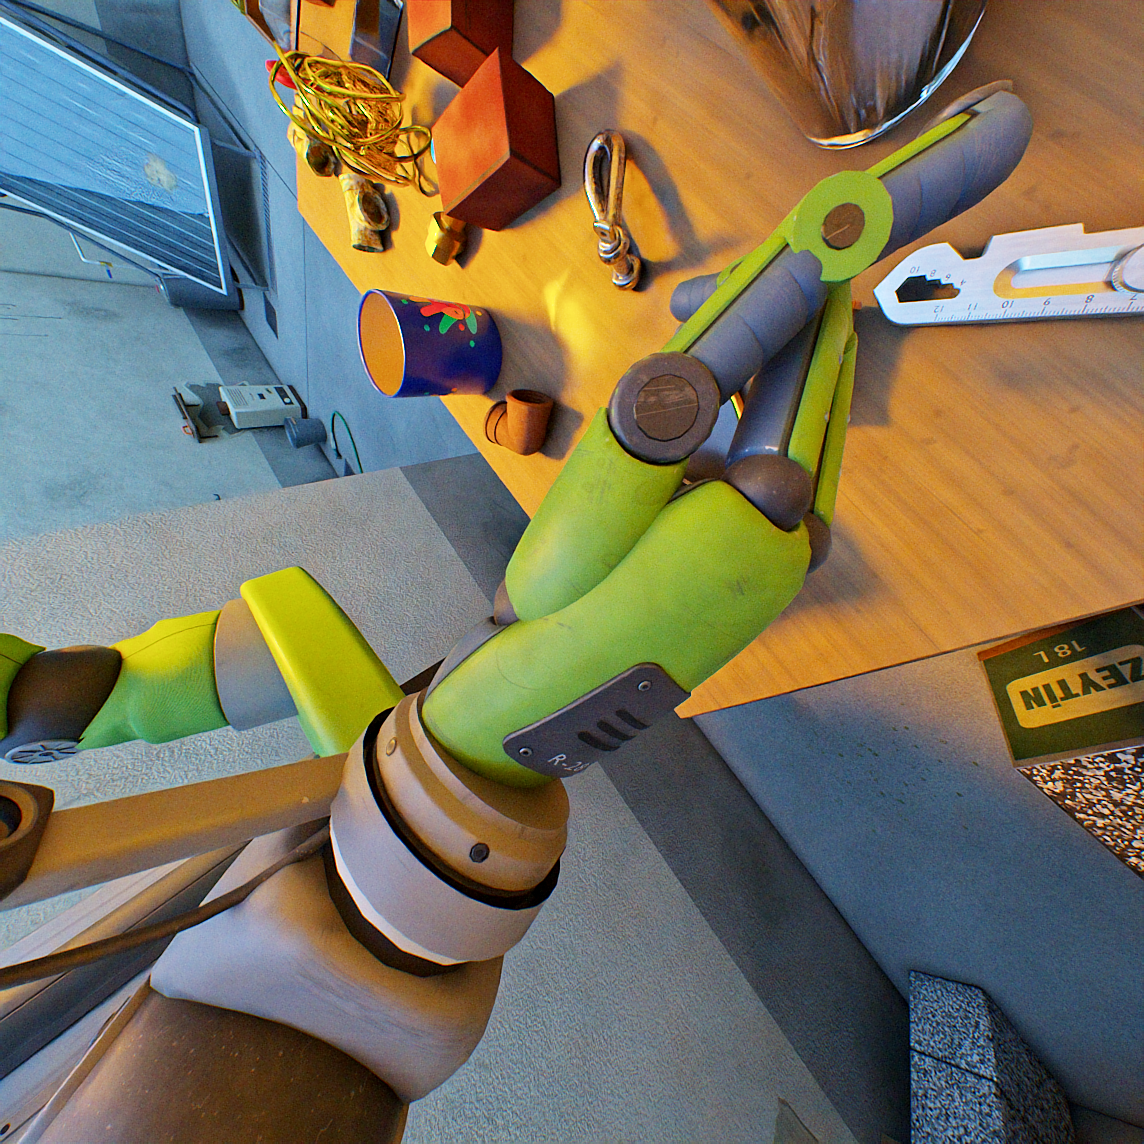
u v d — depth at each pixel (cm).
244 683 40.3
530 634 7.5
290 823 7.5
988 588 17.2
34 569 75.1
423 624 108.6
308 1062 7.5
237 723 41.6
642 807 109.1
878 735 95.3
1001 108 5.5
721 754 133.2
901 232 6.1
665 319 23.2
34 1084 30.2
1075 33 11.5
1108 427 13.5
